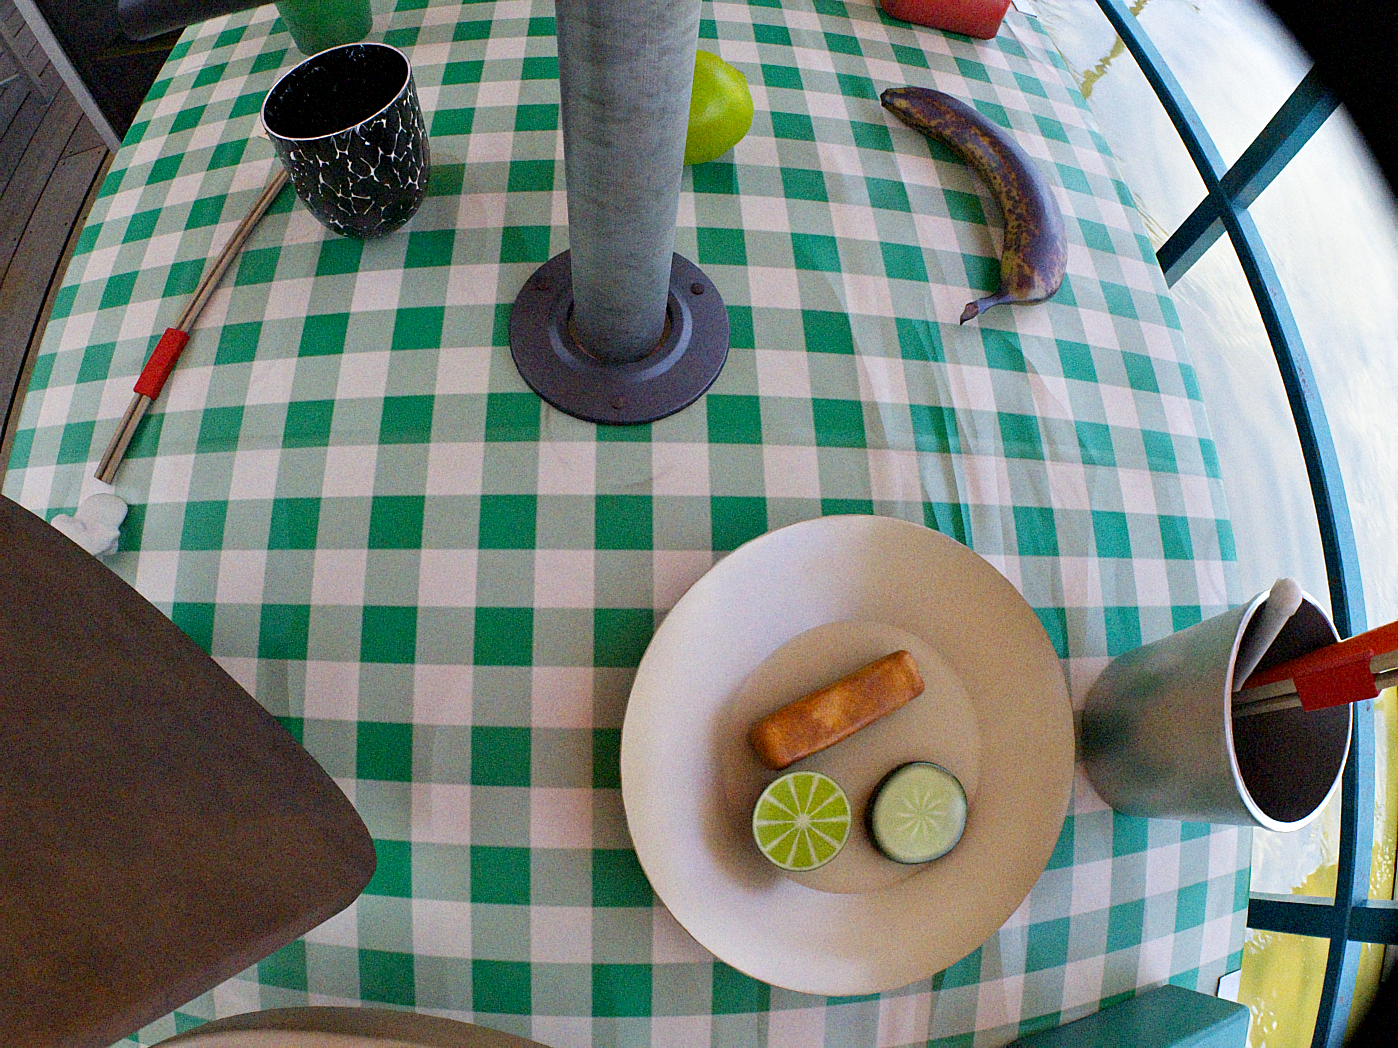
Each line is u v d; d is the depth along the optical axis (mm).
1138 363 370
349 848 237
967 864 298
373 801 315
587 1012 295
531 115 403
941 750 316
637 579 338
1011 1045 280
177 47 438
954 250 383
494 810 315
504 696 326
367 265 377
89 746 149
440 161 394
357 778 317
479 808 315
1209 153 692
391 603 335
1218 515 349
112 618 247
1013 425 358
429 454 351
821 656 325
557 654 330
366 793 316
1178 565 342
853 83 416
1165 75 732
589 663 330
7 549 202
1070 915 301
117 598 275
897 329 369
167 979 99
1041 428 358
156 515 345
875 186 393
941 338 369
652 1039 292
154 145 408
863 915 295
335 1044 176
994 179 373
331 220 341
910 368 364
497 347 365
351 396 359
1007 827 299
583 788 317
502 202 386
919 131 402
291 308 371
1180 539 346
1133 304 381
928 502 348
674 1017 294
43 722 138
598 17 169
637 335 339
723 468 350
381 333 367
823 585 325
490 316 369
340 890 197
